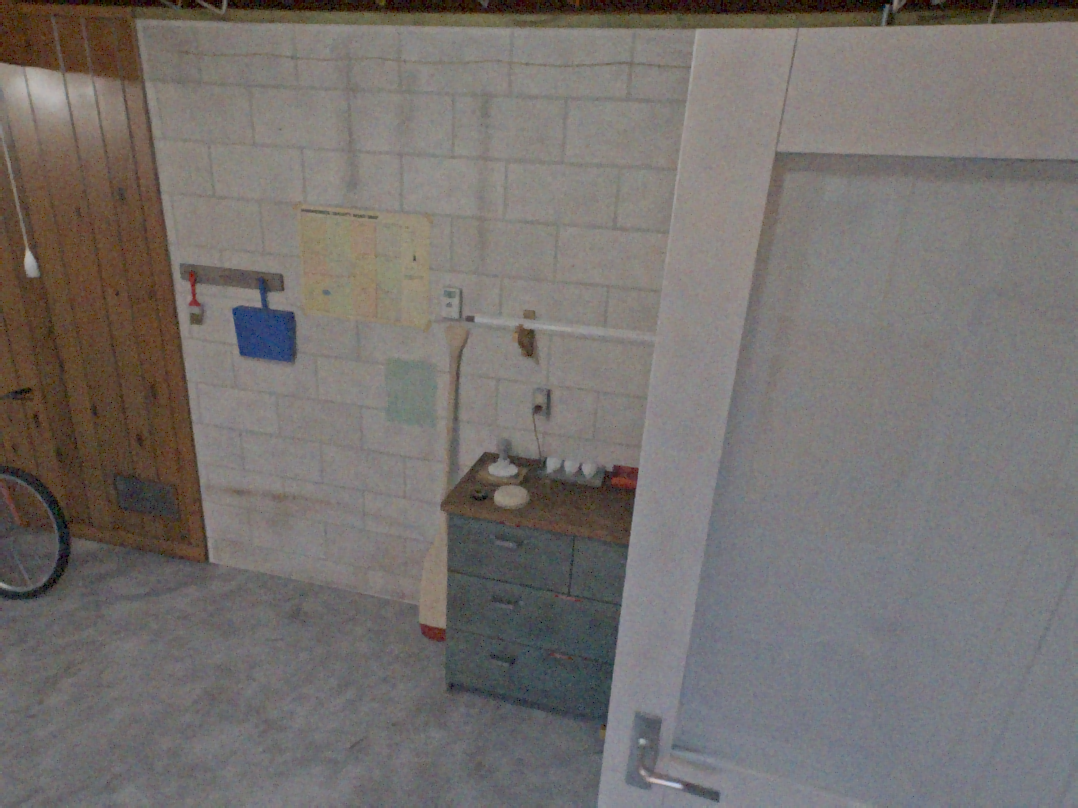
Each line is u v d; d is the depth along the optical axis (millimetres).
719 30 652
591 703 2151
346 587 2861
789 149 667
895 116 634
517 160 2102
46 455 3028
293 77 2194
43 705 2168
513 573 2063
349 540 2775
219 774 1952
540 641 2122
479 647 2193
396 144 2181
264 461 2750
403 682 2351
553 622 2086
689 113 683
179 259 2534
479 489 2098
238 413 2702
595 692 2133
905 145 639
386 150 2196
